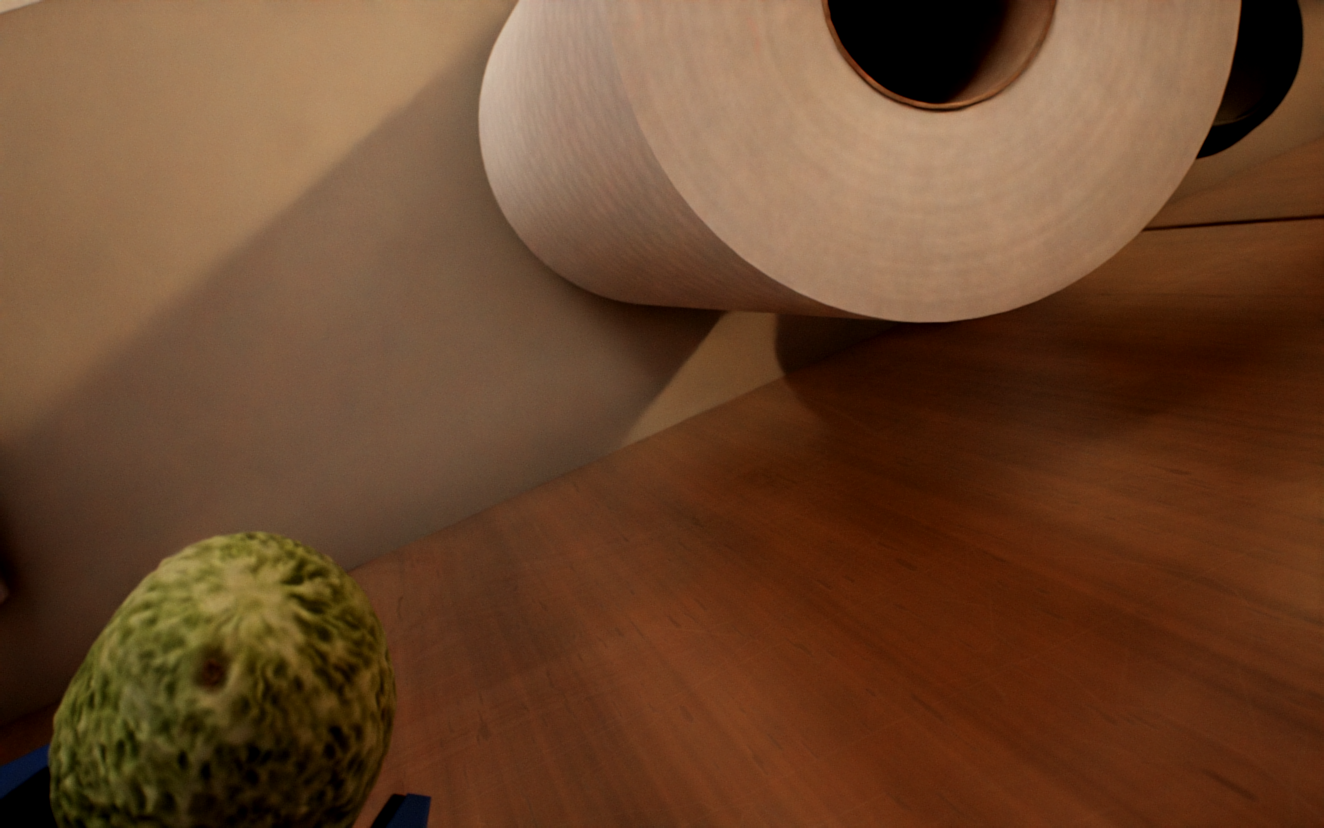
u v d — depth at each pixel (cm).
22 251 41.7
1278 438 24.0
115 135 42.0
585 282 43.0
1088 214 24.7
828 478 32.7
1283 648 17.2
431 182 44.3
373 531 45.1
